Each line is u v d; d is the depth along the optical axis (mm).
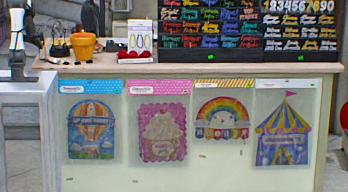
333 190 4270
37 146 4881
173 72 3610
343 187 4314
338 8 4933
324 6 3806
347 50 4977
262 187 3898
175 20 3730
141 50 3789
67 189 3827
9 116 5046
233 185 3883
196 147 3795
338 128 5167
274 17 3757
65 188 3824
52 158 3762
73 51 3882
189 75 3641
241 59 3692
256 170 3862
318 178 3881
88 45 3661
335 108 5169
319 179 3884
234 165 3844
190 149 3796
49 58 3727
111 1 4784
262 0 4664
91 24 4777
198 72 3618
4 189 3629
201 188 3876
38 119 4995
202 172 3845
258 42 3721
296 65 3669
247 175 3868
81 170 3796
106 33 5174
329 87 3712
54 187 3635
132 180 3834
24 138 4994
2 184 3627
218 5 3795
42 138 3208
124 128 3733
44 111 3167
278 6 3790
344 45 4963
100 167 3797
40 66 3570
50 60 3640
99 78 3635
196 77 3647
